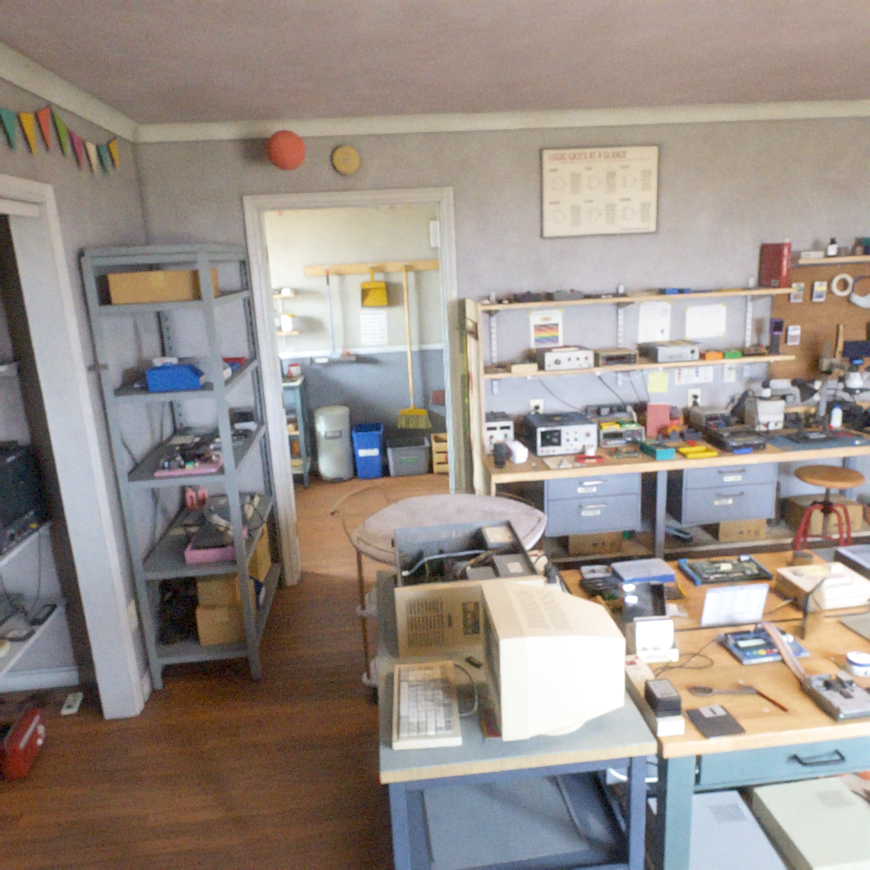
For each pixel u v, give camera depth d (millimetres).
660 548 3465
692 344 3611
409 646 1794
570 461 3397
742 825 1818
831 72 2982
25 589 3022
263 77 2605
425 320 5930
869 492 4219
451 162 3541
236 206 3496
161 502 3352
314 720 2814
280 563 3919
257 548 3623
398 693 1591
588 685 1425
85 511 2670
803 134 3670
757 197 3727
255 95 2876
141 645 3024
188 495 3641
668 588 2118
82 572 2727
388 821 2292
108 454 2810
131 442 3077
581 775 1814
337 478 5791
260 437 3574
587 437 3495
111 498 2809
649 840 1875
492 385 3841
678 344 3635
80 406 2579
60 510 2953
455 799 1753
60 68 2361
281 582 3982
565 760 1415
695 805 1890
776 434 3678
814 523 3918
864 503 4234
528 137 3546
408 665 1696
